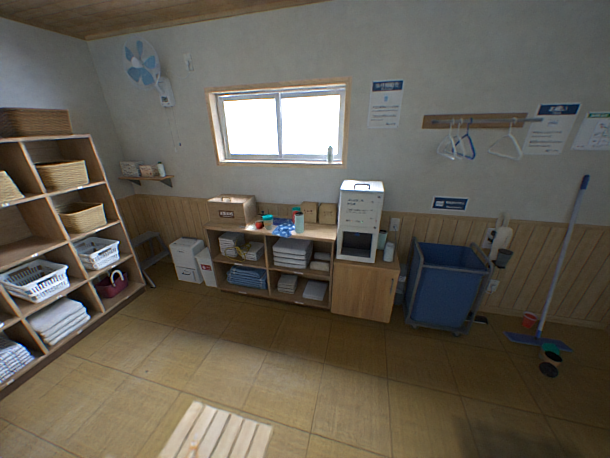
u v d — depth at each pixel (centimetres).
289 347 186.7
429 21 145.4
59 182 172.6
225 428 101.7
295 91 192.6
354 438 131.5
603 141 146.1
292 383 160.5
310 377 164.1
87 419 142.6
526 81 144.8
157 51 198.4
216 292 250.5
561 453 122.6
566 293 190.5
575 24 129.5
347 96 173.9
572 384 154.6
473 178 174.6
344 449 127.1
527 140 156.3
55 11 163.1
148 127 231.8
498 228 179.0
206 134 218.2
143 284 247.6
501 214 175.7
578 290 187.1
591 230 167.8
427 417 139.9
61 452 127.8
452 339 189.7
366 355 178.7
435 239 201.3
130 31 196.1
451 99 158.7
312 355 179.8
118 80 219.3
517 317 209.0
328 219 208.2
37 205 170.0
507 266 194.4
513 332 194.3
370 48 159.0
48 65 188.1
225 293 248.7
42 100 186.9
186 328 206.5
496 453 123.6
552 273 187.1
